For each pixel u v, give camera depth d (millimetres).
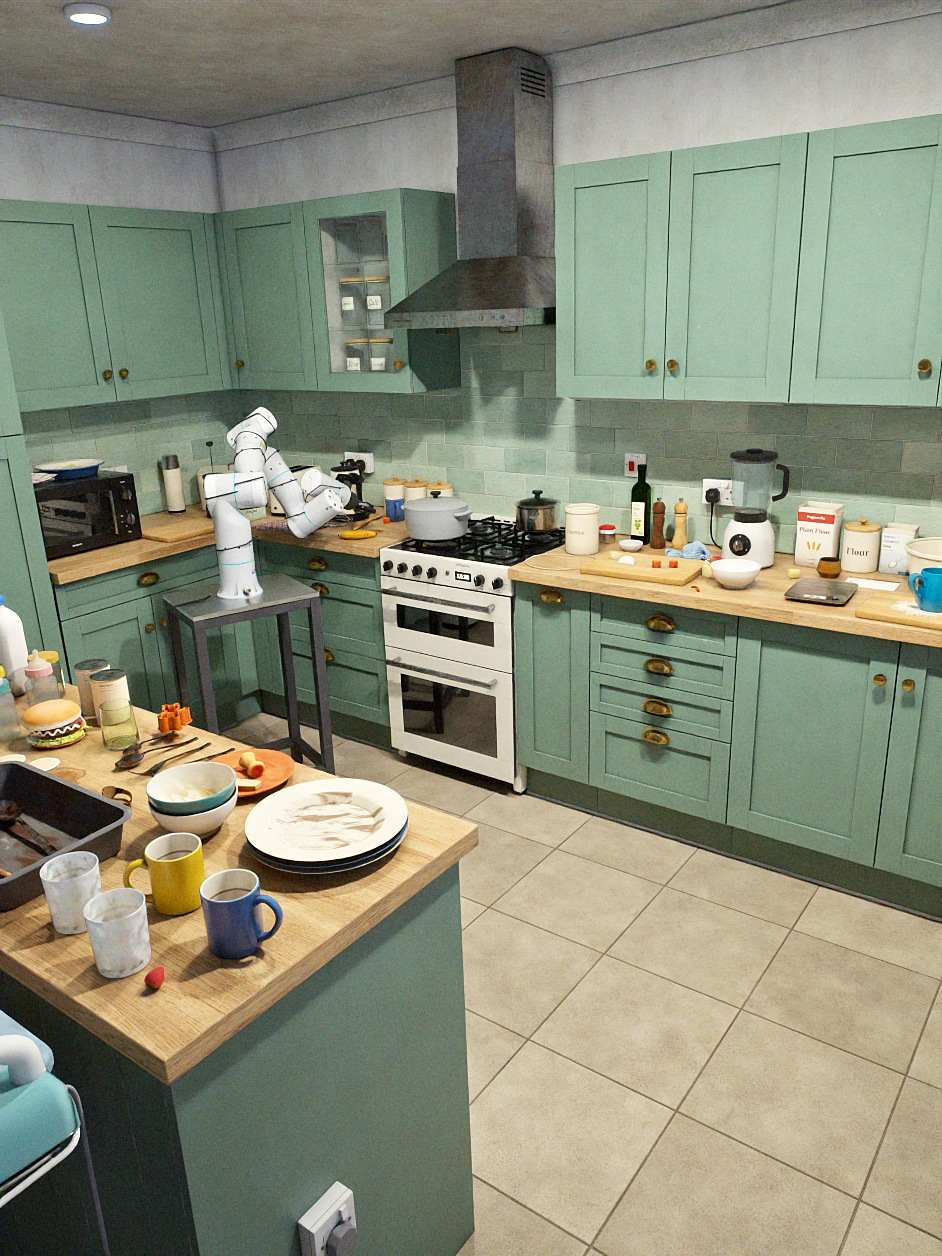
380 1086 1534
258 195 4223
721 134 2997
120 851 1578
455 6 2641
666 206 2835
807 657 2718
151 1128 1233
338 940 1359
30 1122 1042
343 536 3696
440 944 1610
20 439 3205
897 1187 1947
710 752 2987
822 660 2694
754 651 2801
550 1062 2304
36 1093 1058
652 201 2856
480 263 3324
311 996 1354
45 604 3377
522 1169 2021
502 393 3747
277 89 3526
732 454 3018
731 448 3259
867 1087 2196
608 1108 2166
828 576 2940
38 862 1434
